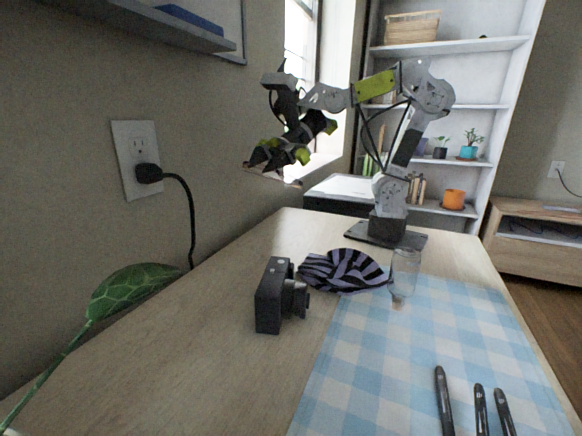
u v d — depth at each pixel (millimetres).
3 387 301
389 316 412
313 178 1238
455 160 1806
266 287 370
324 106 574
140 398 289
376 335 376
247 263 556
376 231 654
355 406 283
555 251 1598
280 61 776
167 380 309
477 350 355
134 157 399
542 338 1353
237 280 498
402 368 327
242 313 415
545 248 1613
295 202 1069
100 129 353
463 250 627
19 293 301
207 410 278
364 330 384
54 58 298
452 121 1935
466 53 1786
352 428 263
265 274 400
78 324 366
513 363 337
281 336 373
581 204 1819
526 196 1925
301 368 326
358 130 1930
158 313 412
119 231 400
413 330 386
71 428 260
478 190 1927
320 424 266
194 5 455
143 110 405
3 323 292
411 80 525
